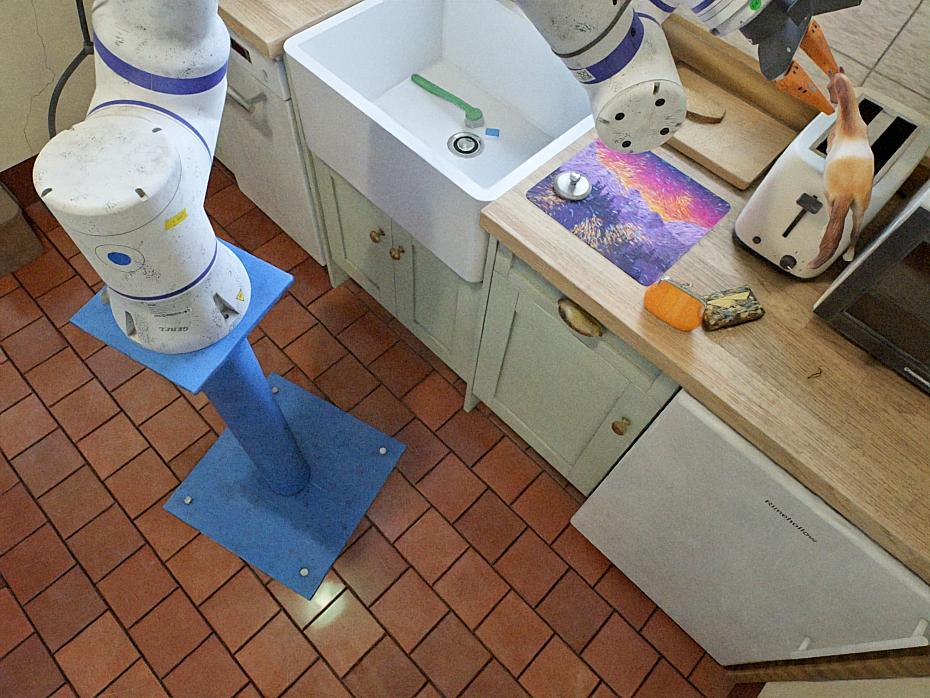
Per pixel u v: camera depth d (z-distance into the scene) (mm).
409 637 1554
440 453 1798
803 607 1084
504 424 1854
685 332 964
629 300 989
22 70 1875
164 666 1492
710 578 1274
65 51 1928
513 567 1652
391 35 1449
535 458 1807
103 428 1778
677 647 1577
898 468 871
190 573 1599
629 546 1476
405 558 1656
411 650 1541
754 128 1176
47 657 1488
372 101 1538
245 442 1351
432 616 1581
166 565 1607
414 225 1328
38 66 1900
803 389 926
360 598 1593
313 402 1841
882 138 993
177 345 893
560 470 1618
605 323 1003
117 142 726
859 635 1014
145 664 1492
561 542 1691
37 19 1817
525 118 1539
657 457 1131
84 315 933
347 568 1627
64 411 1797
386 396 1878
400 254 1537
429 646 1546
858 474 863
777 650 1254
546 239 1041
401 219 1356
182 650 1511
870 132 933
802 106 1186
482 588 1621
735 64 1229
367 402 1864
